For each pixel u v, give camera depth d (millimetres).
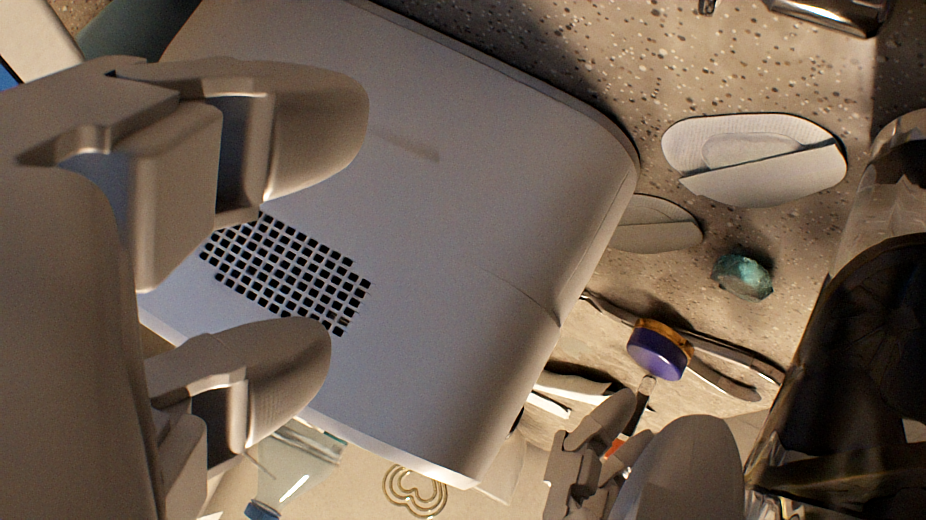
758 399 484
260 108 111
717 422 105
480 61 282
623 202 297
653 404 667
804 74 205
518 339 261
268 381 141
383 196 263
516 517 1408
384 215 262
